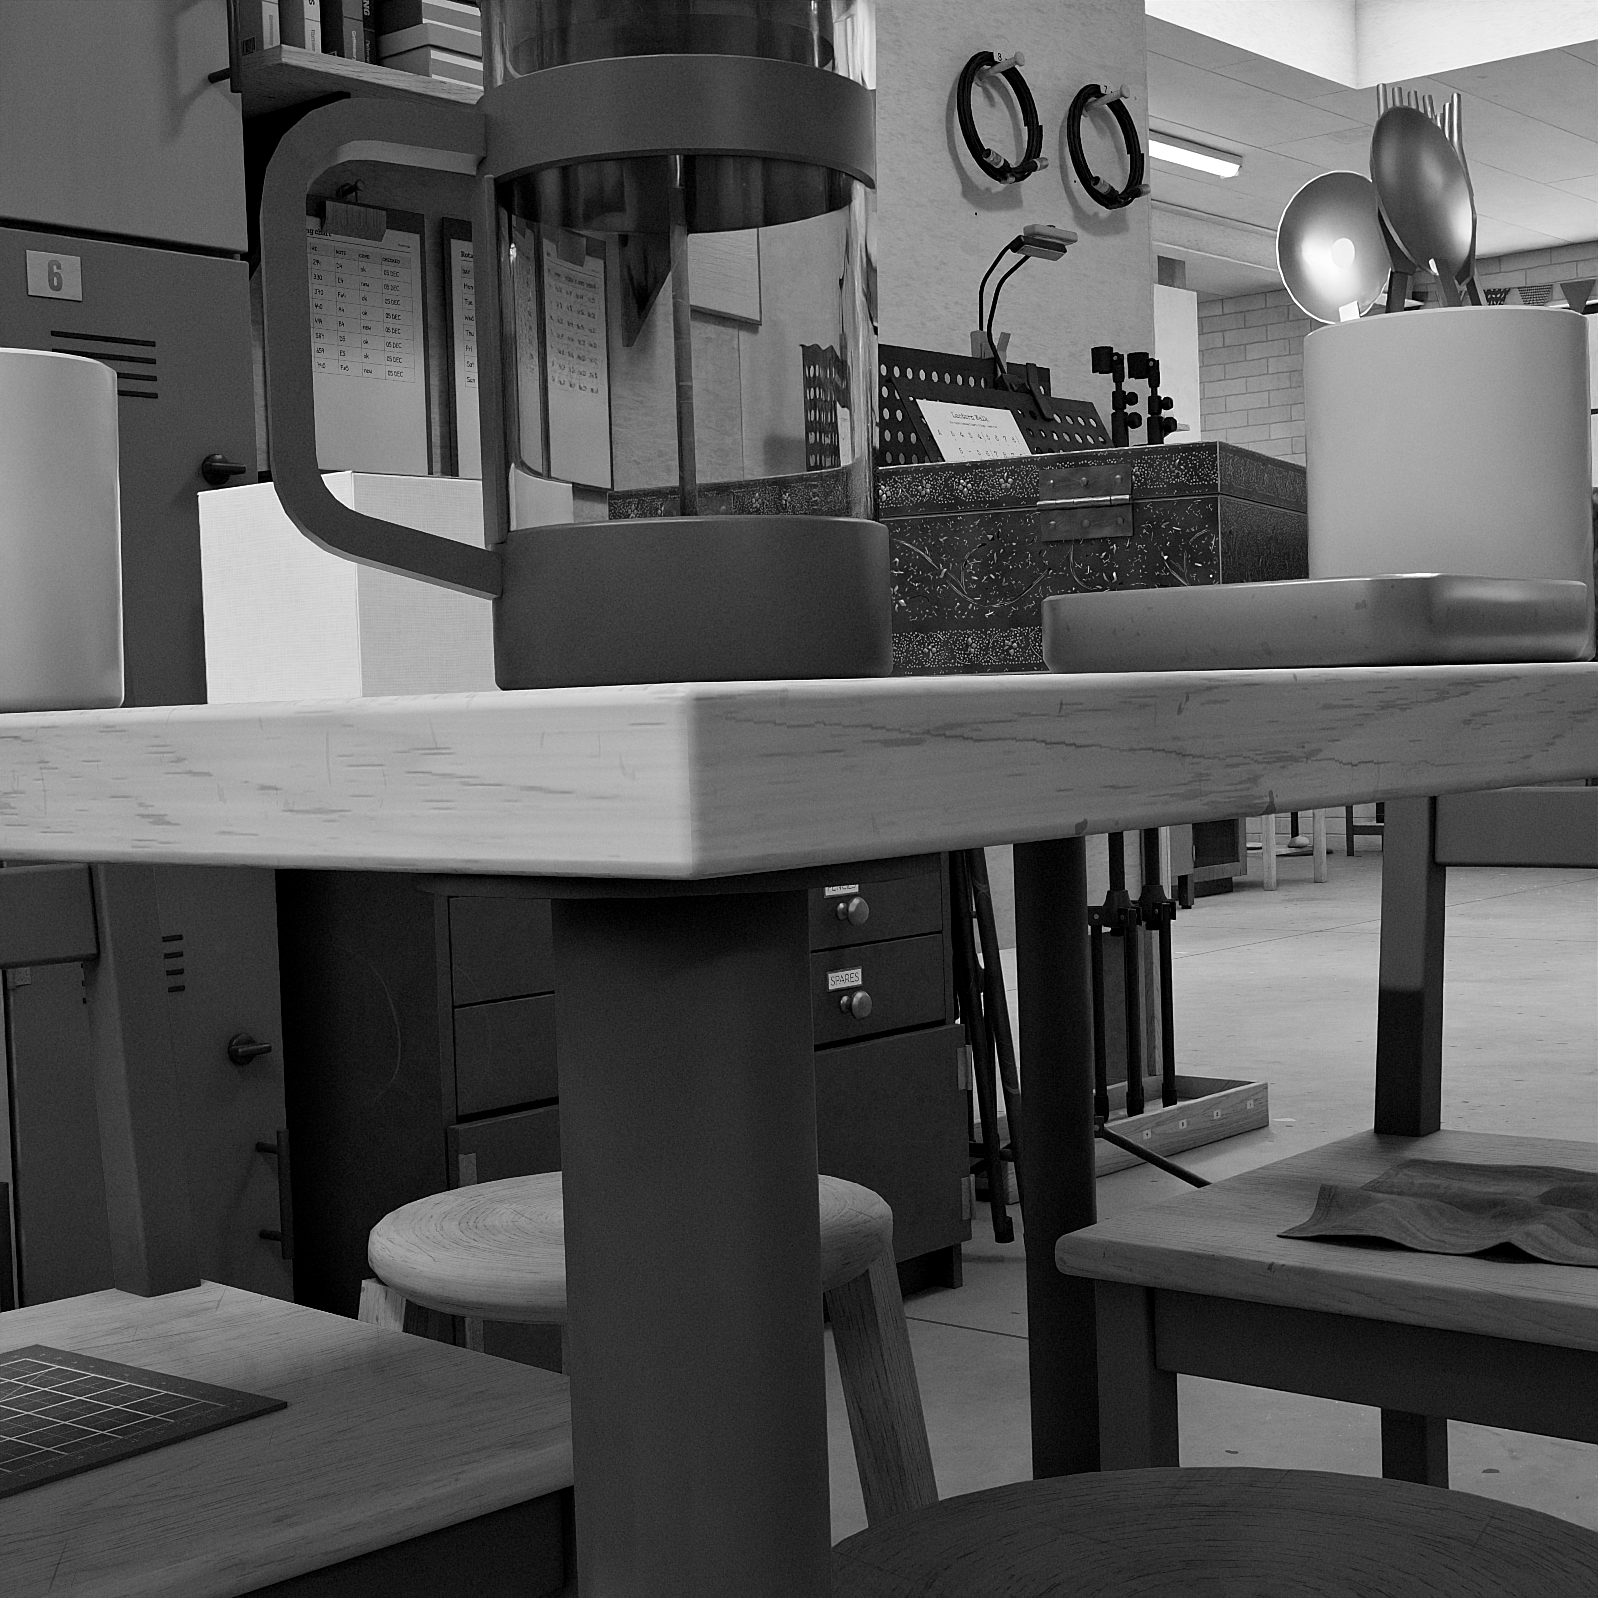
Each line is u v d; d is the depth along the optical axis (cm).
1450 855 152.5
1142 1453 127.3
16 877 119.3
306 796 39.4
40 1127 216.4
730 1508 39.3
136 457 224.0
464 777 36.9
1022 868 143.9
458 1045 240.6
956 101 378.3
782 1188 39.6
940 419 317.7
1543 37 691.7
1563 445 71.7
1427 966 152.8
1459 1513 83.7
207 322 230.0
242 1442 96.0
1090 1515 85.1
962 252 379.4
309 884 250.9
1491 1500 84.7
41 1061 216.5
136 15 224.0
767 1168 39.5
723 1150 39.1
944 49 375.9
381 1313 134.3
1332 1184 130.9
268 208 57.0
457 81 265.9
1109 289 411.0
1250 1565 79.8
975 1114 430.0
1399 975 153.4
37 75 216.2
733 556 56.0
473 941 242.1
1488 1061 469.4
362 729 38.4
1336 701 48.0
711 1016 38.9
